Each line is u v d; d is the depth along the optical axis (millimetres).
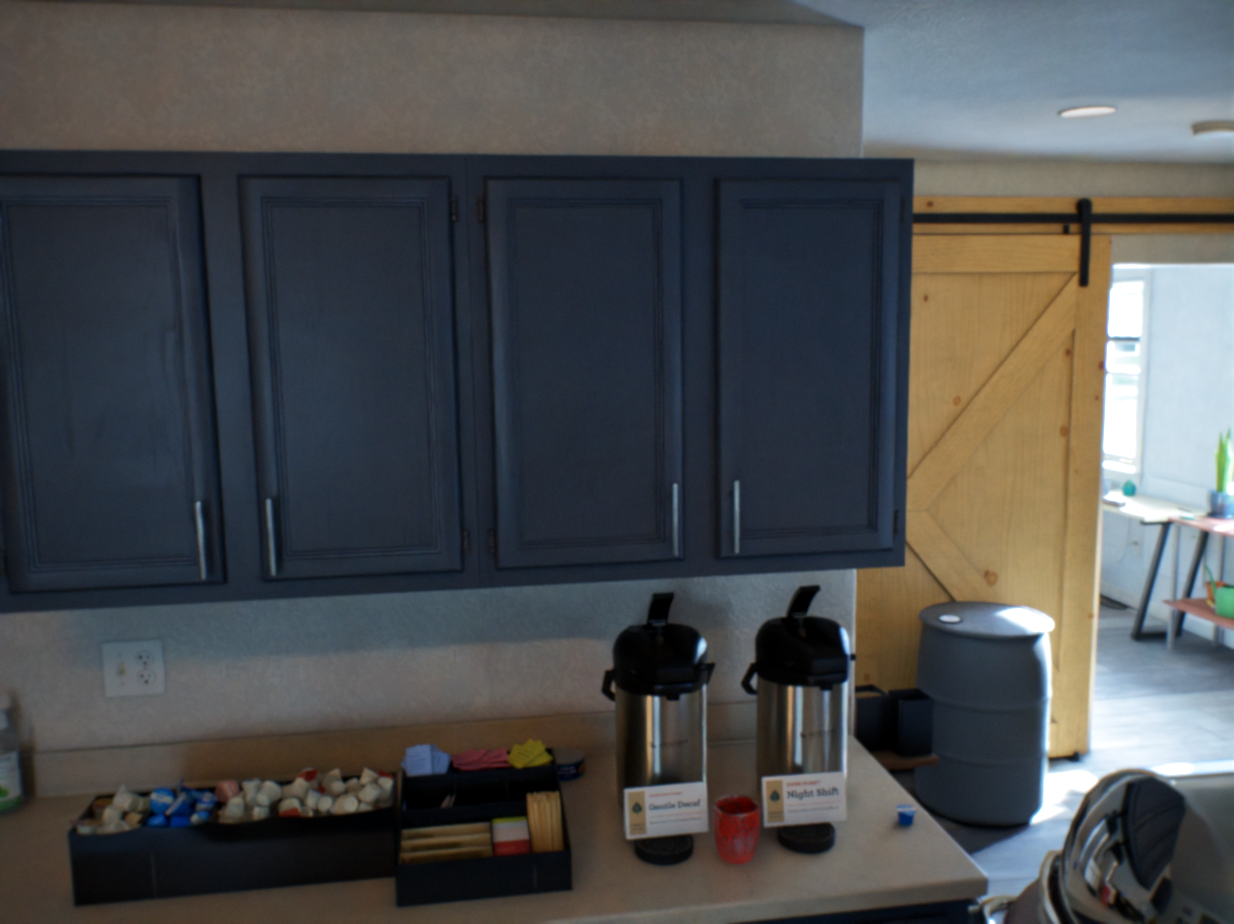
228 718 2150
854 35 2165
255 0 1933
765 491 1933
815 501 1951
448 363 1804
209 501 1772
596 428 1869
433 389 1809
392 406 1808
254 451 1778
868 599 4139
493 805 1821
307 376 1779
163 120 1982
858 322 1918
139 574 1770
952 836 3744
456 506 1839
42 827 1963
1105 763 4339
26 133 1949
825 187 1866
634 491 1895
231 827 1712
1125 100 2937
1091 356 4150
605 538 1895
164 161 1710
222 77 1988
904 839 1870
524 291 1817
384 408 1806
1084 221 4065
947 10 2059
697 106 2134
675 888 1719
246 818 1762
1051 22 2153
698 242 1864
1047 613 4291
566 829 1757
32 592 1751
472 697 2224
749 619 2299
